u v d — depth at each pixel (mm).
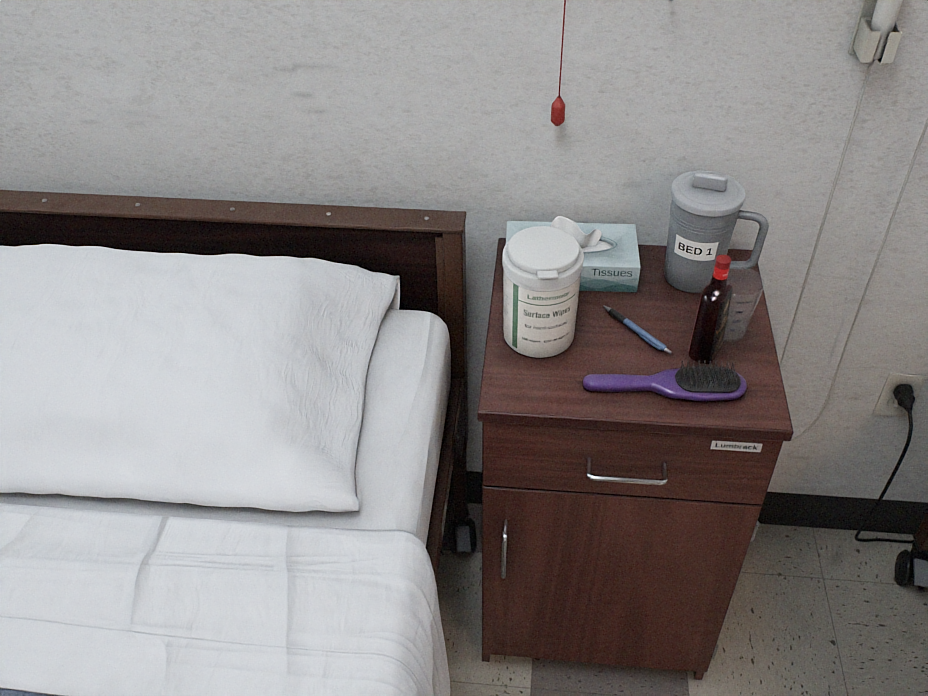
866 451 1935
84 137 1598
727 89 1426
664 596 1612
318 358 1368
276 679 1057
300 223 1507
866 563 2031
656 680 1840
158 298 1351
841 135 1459
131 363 1263
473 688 1833
